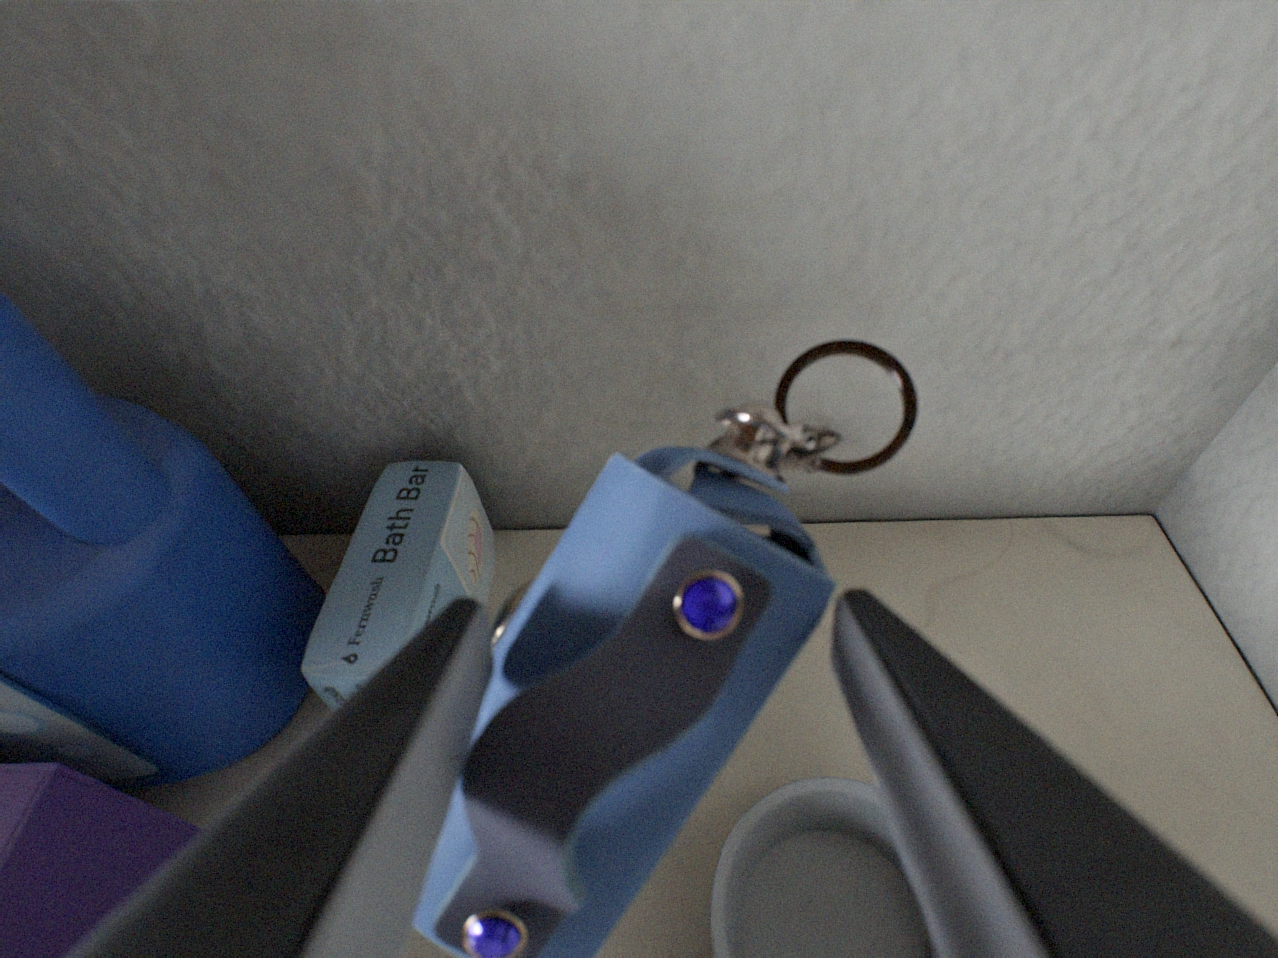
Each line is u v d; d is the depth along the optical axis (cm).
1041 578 28.2
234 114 17.9
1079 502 29.9
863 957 19.4
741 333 23.2
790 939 19.8
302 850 5.4
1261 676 24.7
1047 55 16.5
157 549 18.5
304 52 16.7
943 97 17.3
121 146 18.5
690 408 25.9
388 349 23.9
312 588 26.8
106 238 20.7
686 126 18.0
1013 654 26.0
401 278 21.7
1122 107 17.4
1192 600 27.1
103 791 19.0
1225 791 22.1
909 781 6.7
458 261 21.2
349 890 5.2
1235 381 24.4
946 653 26.2
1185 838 21.3
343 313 22.8
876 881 20.7
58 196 19.6
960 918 5.6
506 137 18.3
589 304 22.4
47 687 17.9
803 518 31.1
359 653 20.6
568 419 26.4
